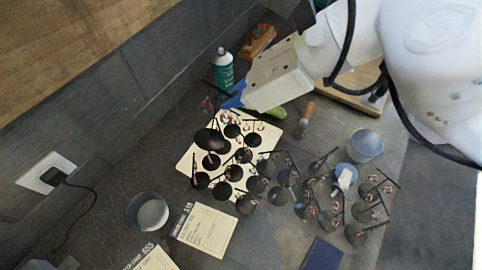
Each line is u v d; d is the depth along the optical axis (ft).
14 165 1.521
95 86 1.762
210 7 2.530
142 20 1.780
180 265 1.879
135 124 2.329
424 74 0.540
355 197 2.192
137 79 2.097
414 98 0.663
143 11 1.752
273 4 0.726
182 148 2.442
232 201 2.159
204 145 1.401
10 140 1.437
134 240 1.971
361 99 2.710
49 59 1.358
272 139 2.506
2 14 1.118
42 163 1.633
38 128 1.542
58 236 1.981
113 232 2.001
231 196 2.176
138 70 2.060
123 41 1.720
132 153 2.402
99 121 1.935
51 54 1.356
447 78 0.520
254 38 3.127
